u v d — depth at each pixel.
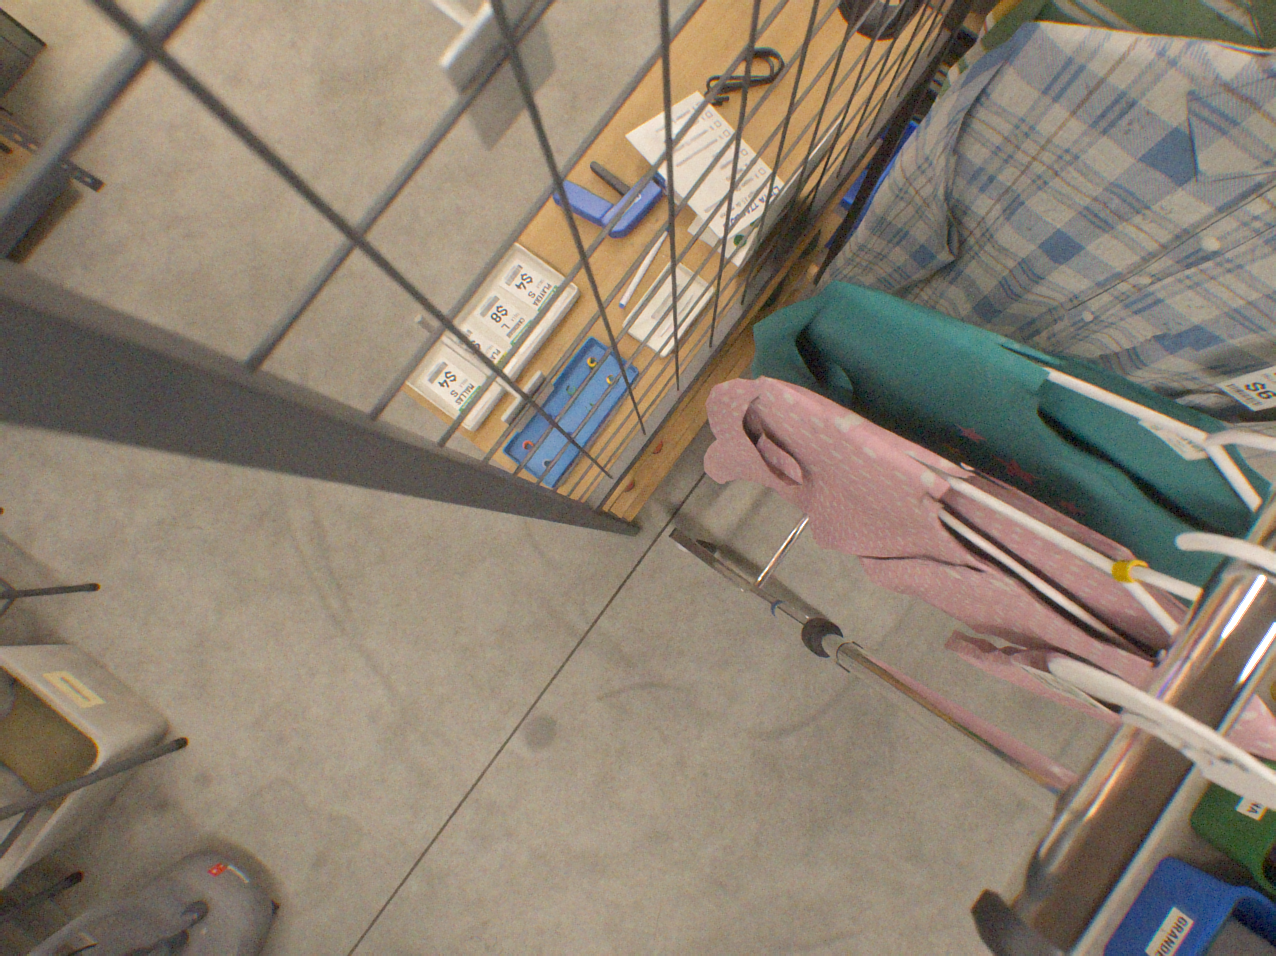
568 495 0.712
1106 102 0.486
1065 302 0.716
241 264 1.842
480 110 0.209
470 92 0.196
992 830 1.694
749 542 1.764
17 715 1.690
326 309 1.829
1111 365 0.748
